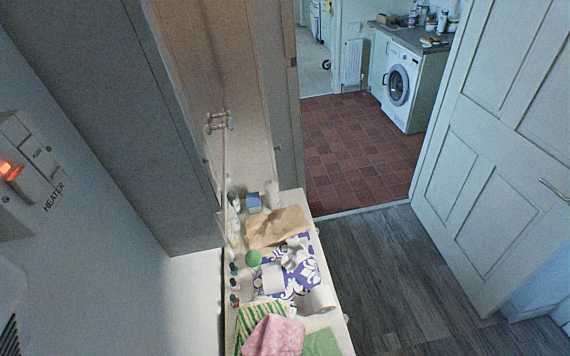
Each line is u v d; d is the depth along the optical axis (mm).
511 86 1148
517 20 1069
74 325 302
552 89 979
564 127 958
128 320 401
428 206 1953
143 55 324
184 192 477
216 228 556
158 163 428
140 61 327
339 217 2219
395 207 2241
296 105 1439
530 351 1426
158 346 472
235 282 929
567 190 977
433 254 1895
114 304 377
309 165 2745
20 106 286
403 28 2924
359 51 3438
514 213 1226
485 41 1238
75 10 284
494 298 1427
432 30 2762
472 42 1308
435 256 1883
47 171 263
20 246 257
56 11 281
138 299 439
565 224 1002
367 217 2192
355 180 2524
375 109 3454
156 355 459
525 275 1212
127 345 388
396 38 2746
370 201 2316
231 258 1023
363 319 1623
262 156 1213
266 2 1117
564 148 969
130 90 347
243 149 1170
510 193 1232
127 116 369
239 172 1249
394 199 2308
